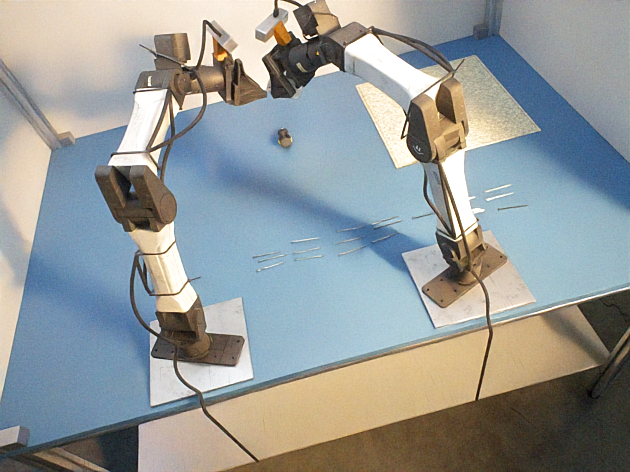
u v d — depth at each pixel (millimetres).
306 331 1090
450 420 1770
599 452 1634
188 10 1471
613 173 1246
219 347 1078
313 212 1319
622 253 1096
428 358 1687
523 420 1733
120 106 1658
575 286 1062
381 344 1043
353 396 1642
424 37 1711
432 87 807
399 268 1160
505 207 1229
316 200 1346
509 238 1167
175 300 959
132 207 855
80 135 1708
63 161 1637
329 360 1038
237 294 1184
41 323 1219
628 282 1050
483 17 1702
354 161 1423
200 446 1616
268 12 1527
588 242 1127
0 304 1191
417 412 1579
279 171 1445
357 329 1074
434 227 1223
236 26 1539
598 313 1943
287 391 1689
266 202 1371
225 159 1518
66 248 1373
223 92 1045
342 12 1579
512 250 1145
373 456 1733
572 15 1306
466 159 1357
